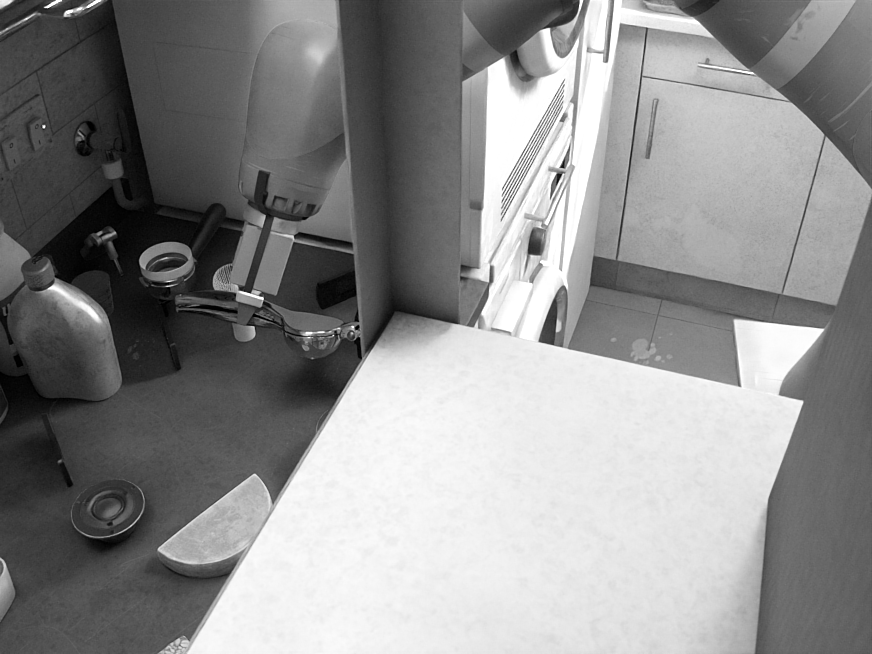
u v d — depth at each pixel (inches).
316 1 44.92
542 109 59.09
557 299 73.46
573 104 70.29
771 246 95.00
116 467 41.45
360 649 12.70
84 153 52.48
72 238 52.55
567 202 76.05
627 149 93.89
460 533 14.25
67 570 37.04
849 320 10.81
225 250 54.46
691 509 14.55
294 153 37.38
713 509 14.54
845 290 11.48
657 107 89.83
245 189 38.53
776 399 16.43
